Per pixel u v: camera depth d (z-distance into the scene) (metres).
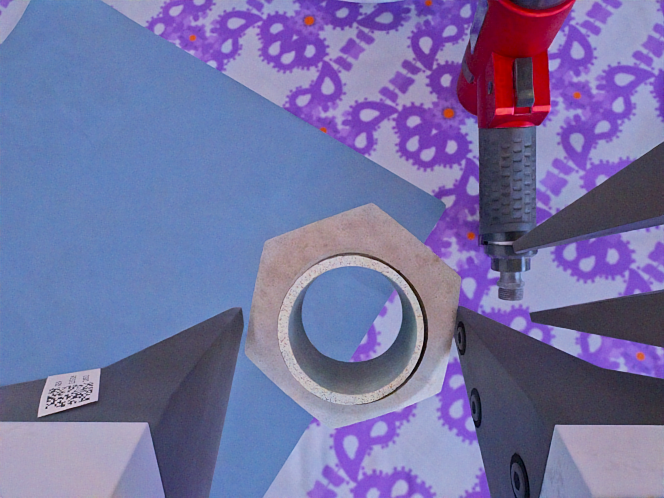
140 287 0.378
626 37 0.392
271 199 0.385
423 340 0.101
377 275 0.367
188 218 0.386
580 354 0.347
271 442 0.349
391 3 0.412
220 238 0.381
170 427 0.077
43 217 0.395
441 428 0.344
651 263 0.356
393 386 0.101
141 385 0.082
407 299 0.106
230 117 0.401
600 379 0.081
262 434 0.351
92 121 0.409
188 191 0.391
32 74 0.422
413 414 0.347
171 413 0.077
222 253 0.379
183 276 0.377
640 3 0.397
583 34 0.395
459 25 0.404
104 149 0.403
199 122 0.402
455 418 0.344
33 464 0.063
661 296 0.103
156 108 0.407
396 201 0.378
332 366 0.123
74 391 0.079
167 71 0.413
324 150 0.390
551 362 0.089
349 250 0.121
